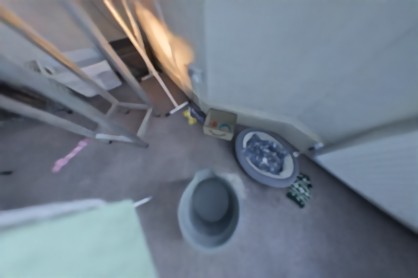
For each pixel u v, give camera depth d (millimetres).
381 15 391
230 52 569
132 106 991
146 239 694
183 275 631
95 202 394
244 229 715
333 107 635
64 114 1106
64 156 924
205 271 636
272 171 747
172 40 814
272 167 772
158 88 1288
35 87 395
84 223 315
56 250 256
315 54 493
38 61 1042
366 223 749
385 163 529
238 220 499
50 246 253
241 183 835
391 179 553
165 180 842
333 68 520
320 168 892
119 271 317
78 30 1103
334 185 839
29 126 1043
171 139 996
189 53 739
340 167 676
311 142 832
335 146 683
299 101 703
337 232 723
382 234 731
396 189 568
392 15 389
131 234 404
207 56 619
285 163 801
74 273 257
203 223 673
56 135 1006
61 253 258
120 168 881
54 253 252
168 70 1227
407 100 479
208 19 488
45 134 1010
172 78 1287
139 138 847
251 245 683
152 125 1062
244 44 525
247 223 729
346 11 393
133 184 829
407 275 669
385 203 634
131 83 758
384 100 510
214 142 986
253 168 812
